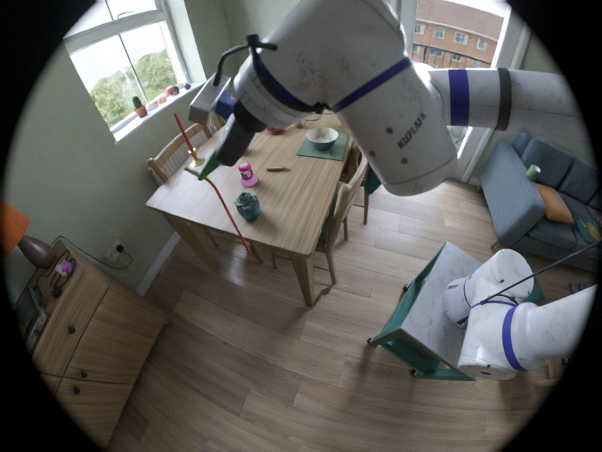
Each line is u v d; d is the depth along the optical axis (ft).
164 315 3.574
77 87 1.951
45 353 1.277
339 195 2.078
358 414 2.748
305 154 3.084
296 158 3.065
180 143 3.453
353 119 0.588
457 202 5.419
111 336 2.371
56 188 2.140
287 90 0.581
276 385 3.194
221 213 2.512
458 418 2.321
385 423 2.573
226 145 0.783
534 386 2.149
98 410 1.878
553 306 0.717
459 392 2.625
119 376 2.443
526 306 0.950
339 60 0.464
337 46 0.439
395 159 0.603
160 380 3.180
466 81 0.603
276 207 2.489
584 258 2.728
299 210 2.430
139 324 2.951
